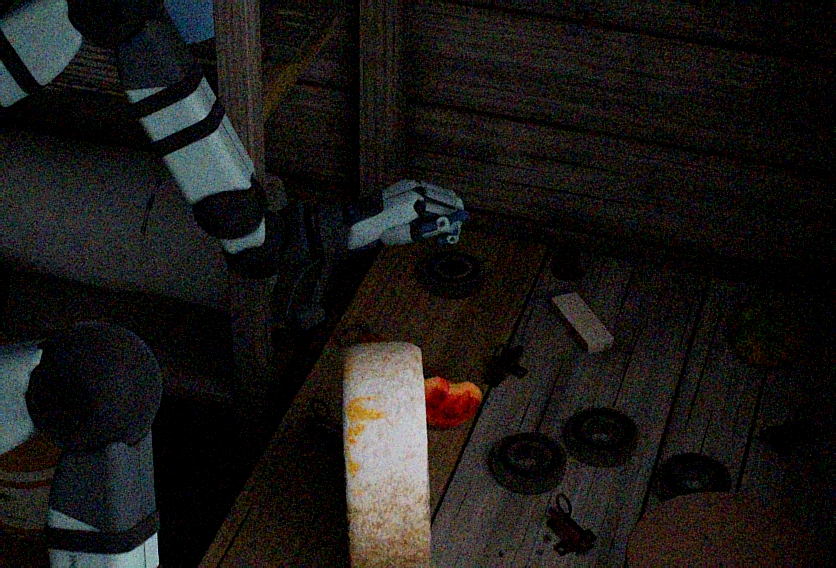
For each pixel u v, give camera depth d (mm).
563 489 1598
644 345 1784
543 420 1680
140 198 1895
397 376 1384
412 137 1967
